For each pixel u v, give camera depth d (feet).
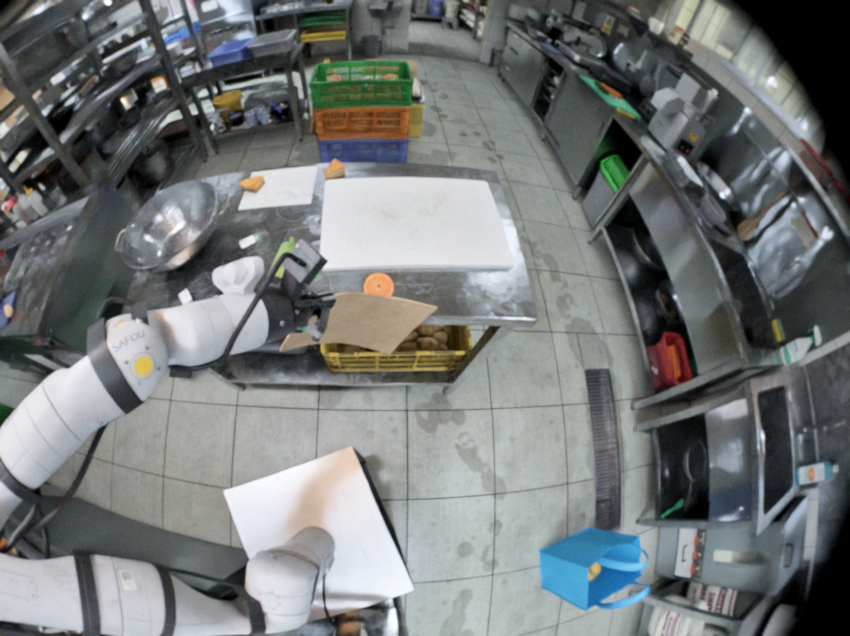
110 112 4.379
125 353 0.718
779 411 1.943
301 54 5.583
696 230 2.759
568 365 4.974
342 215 2.455
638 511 3.968
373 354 3.629
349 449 2.258
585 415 4.658
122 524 3.215
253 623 0.878
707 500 3.268
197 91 5.594
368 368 4.093
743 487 1.775
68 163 2.635
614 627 3.122
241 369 4.216
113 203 3.301
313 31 8.304
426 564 3.933
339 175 2.679
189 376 4.448
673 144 3.222
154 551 2.631
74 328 2.868
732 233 2.873
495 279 2.301
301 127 6.715
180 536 3.547
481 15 9.564
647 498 4.034
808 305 1.438
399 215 2.453
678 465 3.606
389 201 2.511
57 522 2.155
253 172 2.768
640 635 2.511
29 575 0.331
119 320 0.814
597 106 4.368
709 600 1.948
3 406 4.019
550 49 5.180
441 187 2.584
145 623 0.554
